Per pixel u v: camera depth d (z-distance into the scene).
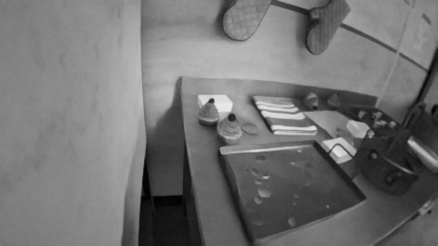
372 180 0.401
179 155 0.947
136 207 0.457
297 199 0.348
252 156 0.450
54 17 0.105
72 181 0.148
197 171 0.397
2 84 0.065
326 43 0.671
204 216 0.308
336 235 0.279
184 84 0.699
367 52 0.786
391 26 0.706
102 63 0.232
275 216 0.313
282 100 0.731
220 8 0.598
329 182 0.392
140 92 0.602
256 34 0.673
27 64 0.085
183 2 0.566
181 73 0.715
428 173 0.435
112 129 0.291
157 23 0.591
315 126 0.622
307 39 0.660
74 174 0.154
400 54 0.823
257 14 0.575
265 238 0.261
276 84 0.768
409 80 0.970
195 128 0.532
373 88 0.940
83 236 0.151
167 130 0.851
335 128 0.626
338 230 0.287
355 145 0.546
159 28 0.603
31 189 0.089
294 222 0.302
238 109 0.659
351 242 0.263
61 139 0.134
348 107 0.758
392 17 0.674
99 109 0.230
